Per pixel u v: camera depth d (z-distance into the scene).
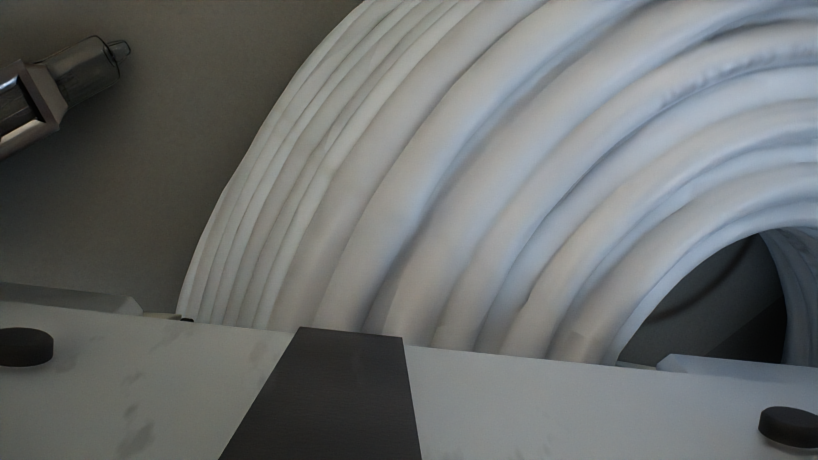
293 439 0.056
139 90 0.158
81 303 0.113
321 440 0.056
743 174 0.136
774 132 0.133
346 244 0.119
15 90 0.143
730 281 0.206
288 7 0.164
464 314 0.121
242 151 0.166
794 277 0.186
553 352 0.131
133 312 0.115
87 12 0.153
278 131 0.145
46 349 0.084
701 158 0.129
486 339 0.126
